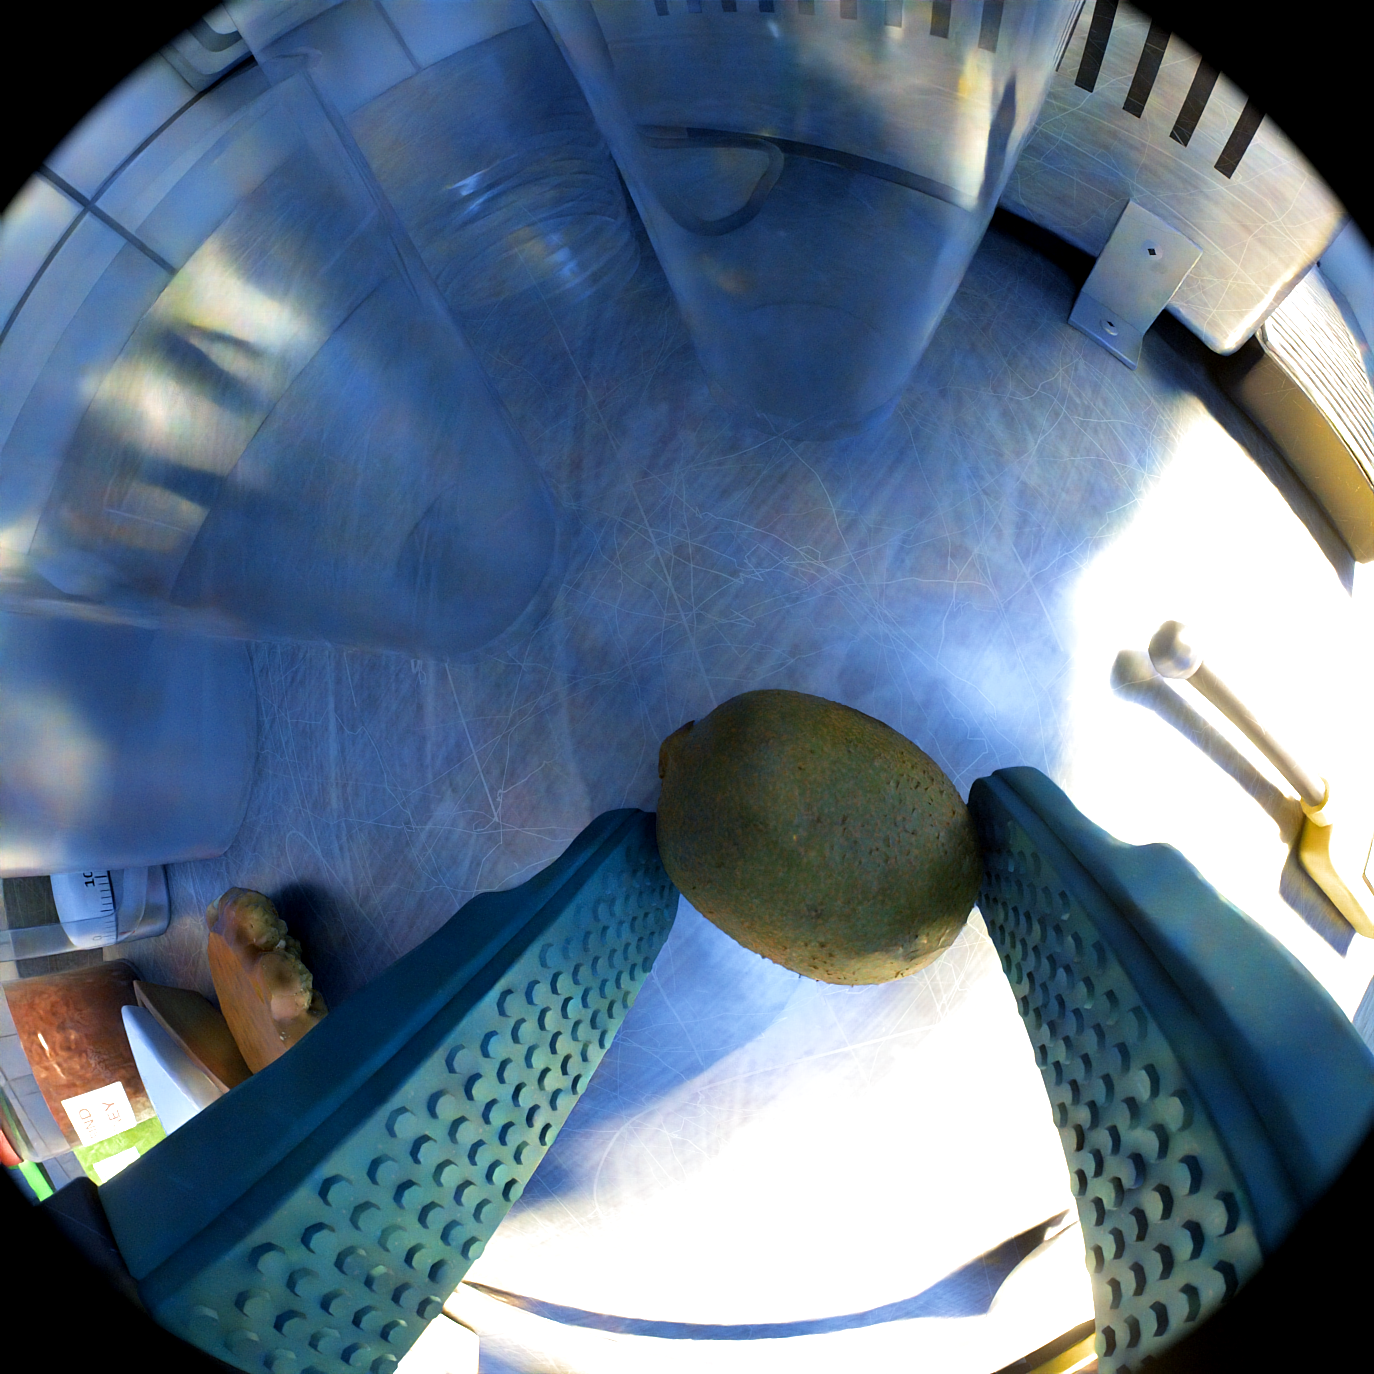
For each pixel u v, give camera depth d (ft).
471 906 0.177
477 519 0.401
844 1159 0.271
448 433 0.426
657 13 0.192
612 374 0.398
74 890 0.281
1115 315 0.301
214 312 0.333
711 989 0.316
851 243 0.378
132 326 0.239
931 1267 0.217
